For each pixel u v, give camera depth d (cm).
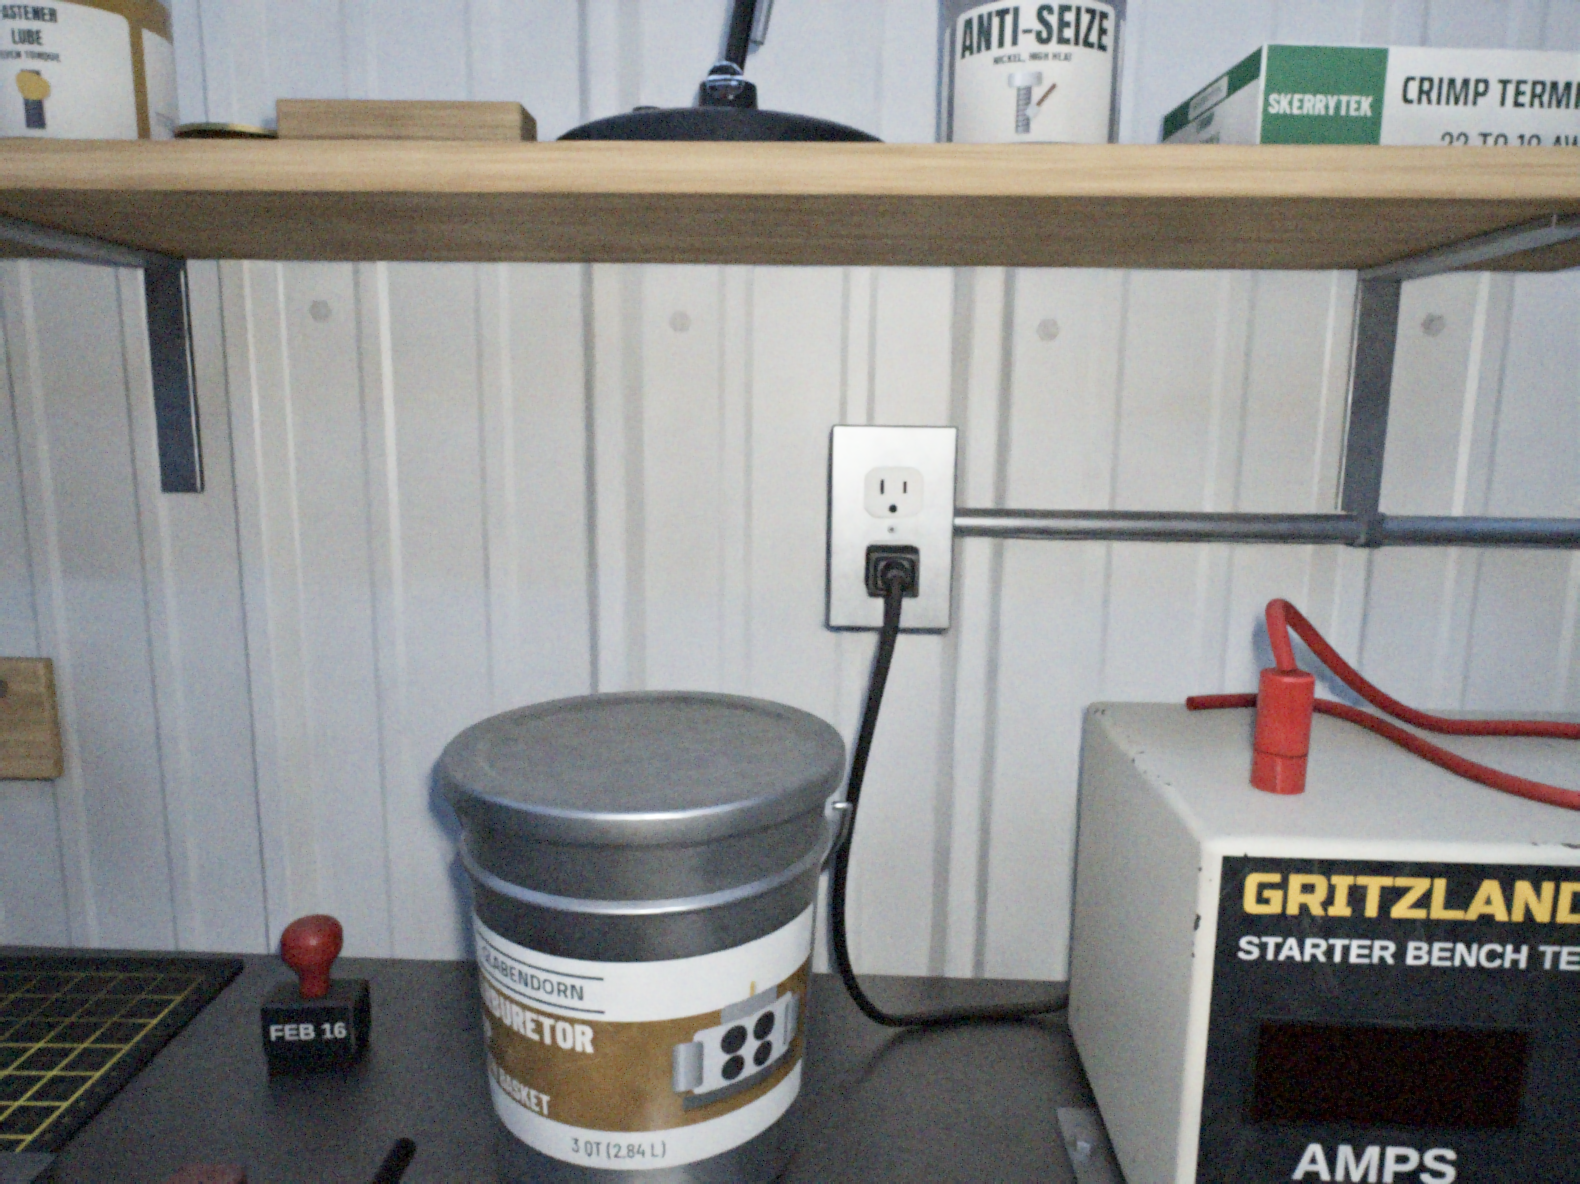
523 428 66.4
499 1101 48.6
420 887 71.8
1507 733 52.2
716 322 64.9
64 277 66.0
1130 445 65.0
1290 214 45.0
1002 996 66.5
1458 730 52.2
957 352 64.0
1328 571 64.6
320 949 57.5
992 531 62.8
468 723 69.7
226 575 68.7
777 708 56.4
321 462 67.3
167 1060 58.8
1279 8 60.7
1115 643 67.1
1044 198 42.5
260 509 65.9
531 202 44.8
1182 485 65.3
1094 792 56.2
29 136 49.5
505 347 65.4
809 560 67.0
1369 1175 41.0
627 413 64.5
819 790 46.1
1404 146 41.0
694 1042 45.0
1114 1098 51.0
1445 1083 40.1
